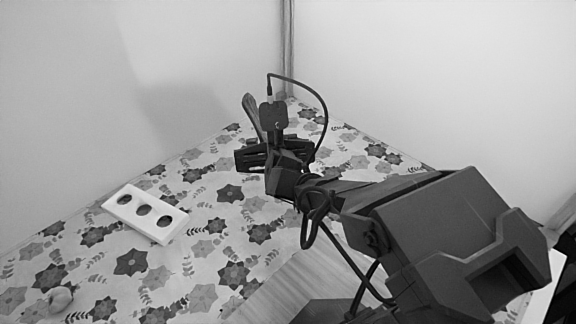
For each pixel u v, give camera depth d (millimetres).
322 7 872
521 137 686
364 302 609
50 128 650
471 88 708
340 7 834
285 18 946
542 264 190
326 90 1021
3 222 671
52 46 585
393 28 763
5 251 701
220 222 757
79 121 685
